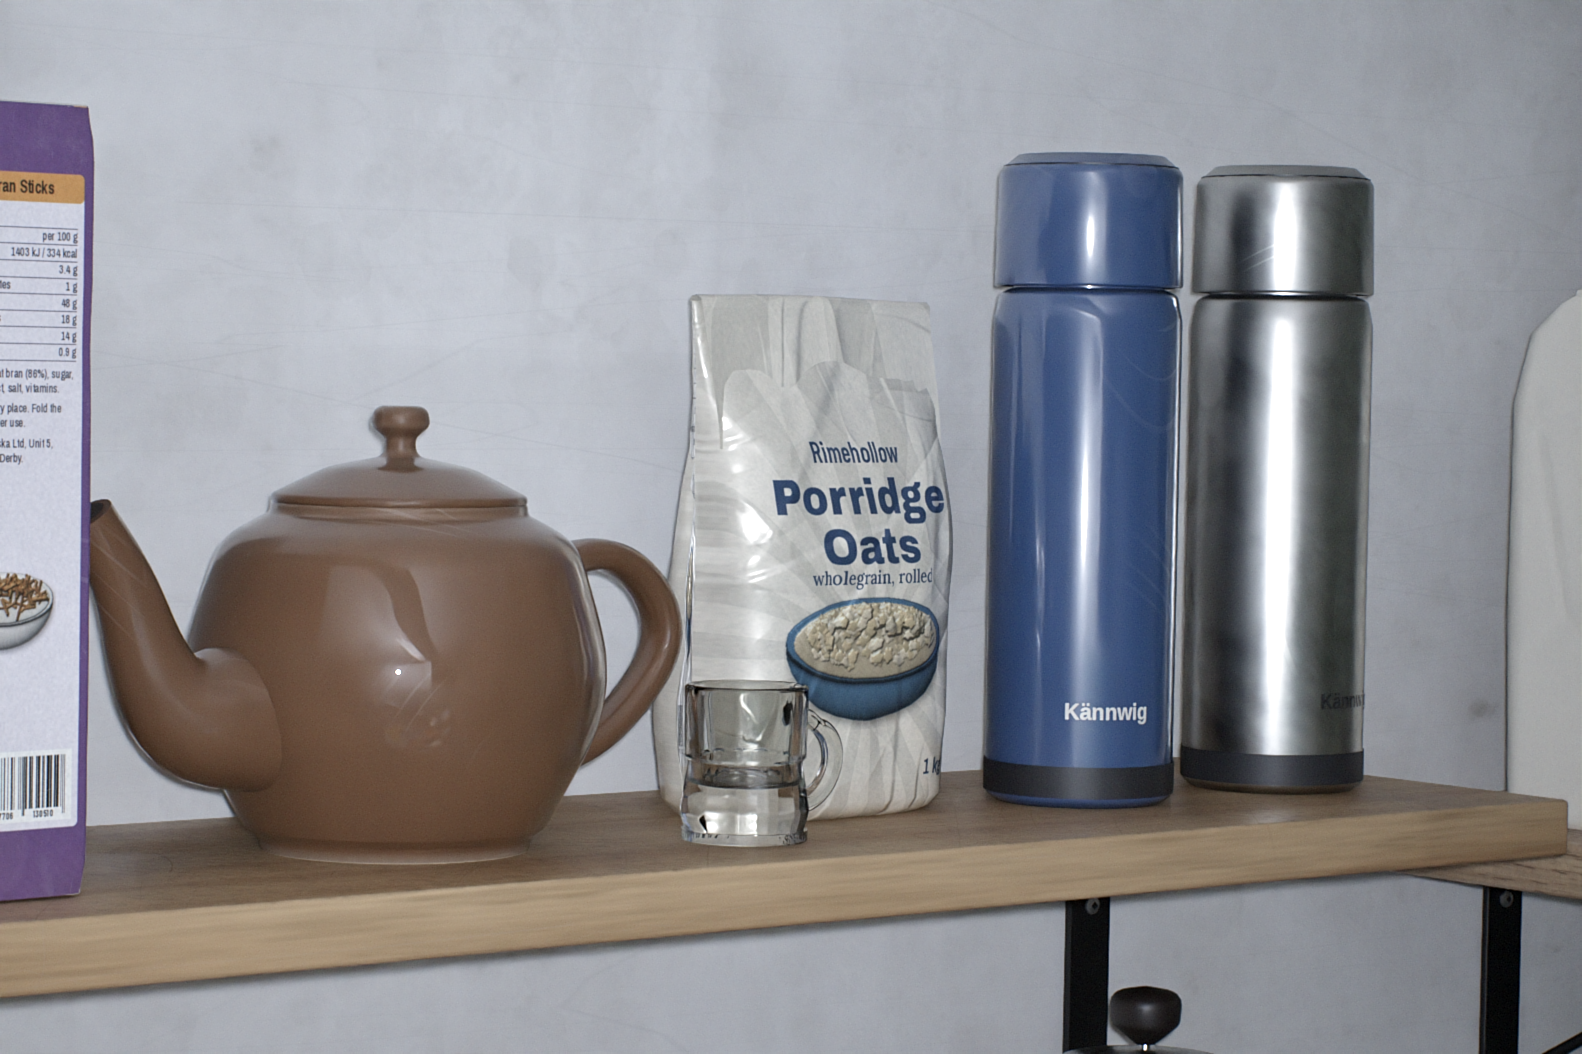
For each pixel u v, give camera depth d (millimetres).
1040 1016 1706
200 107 1437
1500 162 1861
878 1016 1651
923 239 1648
